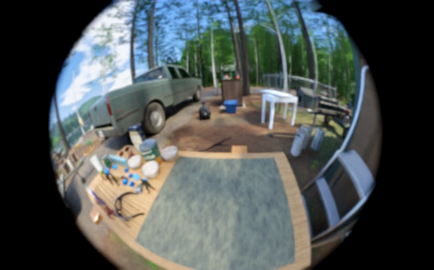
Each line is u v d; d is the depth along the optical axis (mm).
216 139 2015
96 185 304
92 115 1335
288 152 1440
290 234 160
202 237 213
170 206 316
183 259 132
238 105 4055
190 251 164
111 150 1889
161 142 2083
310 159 1185
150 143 495
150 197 341
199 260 135
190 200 345
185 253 155
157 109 2411
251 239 190
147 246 143
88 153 1726
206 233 227
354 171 134
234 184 400
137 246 126
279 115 2872
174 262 115
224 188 388
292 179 358
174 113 3947
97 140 2620
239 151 613
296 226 176
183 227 243
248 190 365
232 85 3486
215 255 154
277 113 3034
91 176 973
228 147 1761
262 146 1679
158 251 139
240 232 220
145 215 260
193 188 397
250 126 2368
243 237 202
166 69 2712
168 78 2727
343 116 1290
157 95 2313
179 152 625
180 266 105
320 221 382
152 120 2289
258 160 505
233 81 3411
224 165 505
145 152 454
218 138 2040
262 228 216
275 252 122
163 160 564
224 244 188
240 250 162
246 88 5675
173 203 329
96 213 155
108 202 247
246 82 5508
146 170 460
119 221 189
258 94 6431
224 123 2631
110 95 1044
